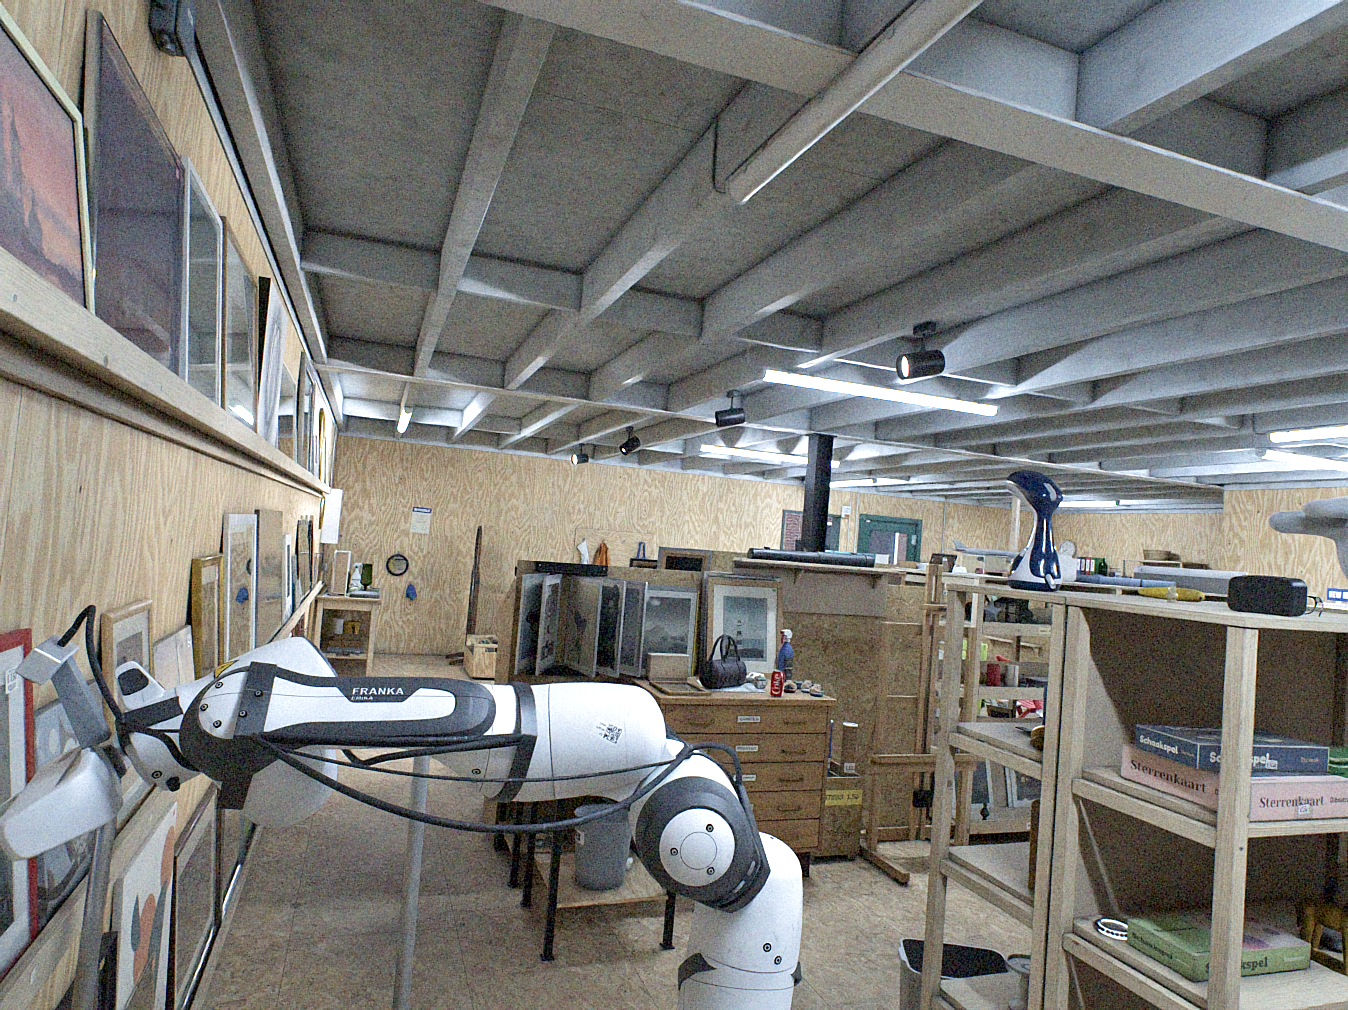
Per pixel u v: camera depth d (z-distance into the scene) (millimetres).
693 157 2379
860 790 4304
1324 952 1712
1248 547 7635
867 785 4790
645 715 805
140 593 1726
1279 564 7363
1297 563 7221
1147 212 2329
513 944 3135
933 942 2112
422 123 2389
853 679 4766
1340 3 1323
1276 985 1553
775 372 4293
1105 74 1753
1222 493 8882
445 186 2823
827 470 6524
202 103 1855
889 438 6511
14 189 913
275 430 3284
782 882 806
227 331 2215
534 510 10195
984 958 2476
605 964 3043
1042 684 4920
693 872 732
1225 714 1455
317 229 3354
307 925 3154
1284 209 2026
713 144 2206
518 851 3666
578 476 10386
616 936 3263
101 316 1229
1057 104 1808
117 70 1277
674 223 2489
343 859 3784
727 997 787
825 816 4233
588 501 10426
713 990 793
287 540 4501
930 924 2124
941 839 2124
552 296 3574
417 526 9729
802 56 1559
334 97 2281
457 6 1836
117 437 1476
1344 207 2009
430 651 9764
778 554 4504
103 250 1231
